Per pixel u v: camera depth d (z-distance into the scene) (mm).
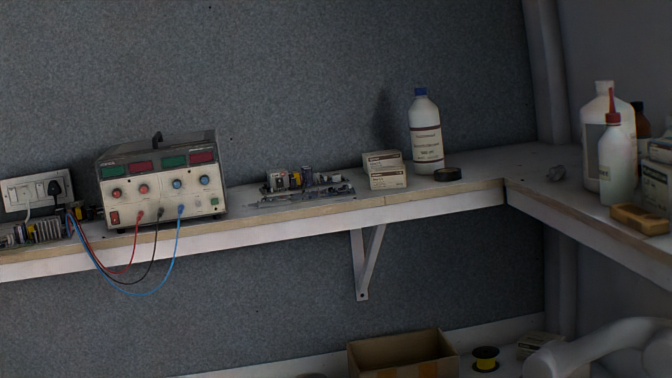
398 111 1814
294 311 1948
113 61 1833
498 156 1680
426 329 1857
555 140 1701
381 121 1822
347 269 1914
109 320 1985
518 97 1780
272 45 1799
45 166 1903
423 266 1899
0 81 1861
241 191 1799
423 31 1763
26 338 2013
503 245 1871
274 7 1777
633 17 1270
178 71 1829
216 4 1785
